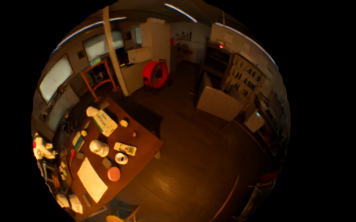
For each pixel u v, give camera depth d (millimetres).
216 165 955
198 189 793
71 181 222
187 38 2642
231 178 769
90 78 2336
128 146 432
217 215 402
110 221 226
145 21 1652
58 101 1109
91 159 386
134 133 468
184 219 510
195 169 968
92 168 351
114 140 470
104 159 375
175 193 797
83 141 448
